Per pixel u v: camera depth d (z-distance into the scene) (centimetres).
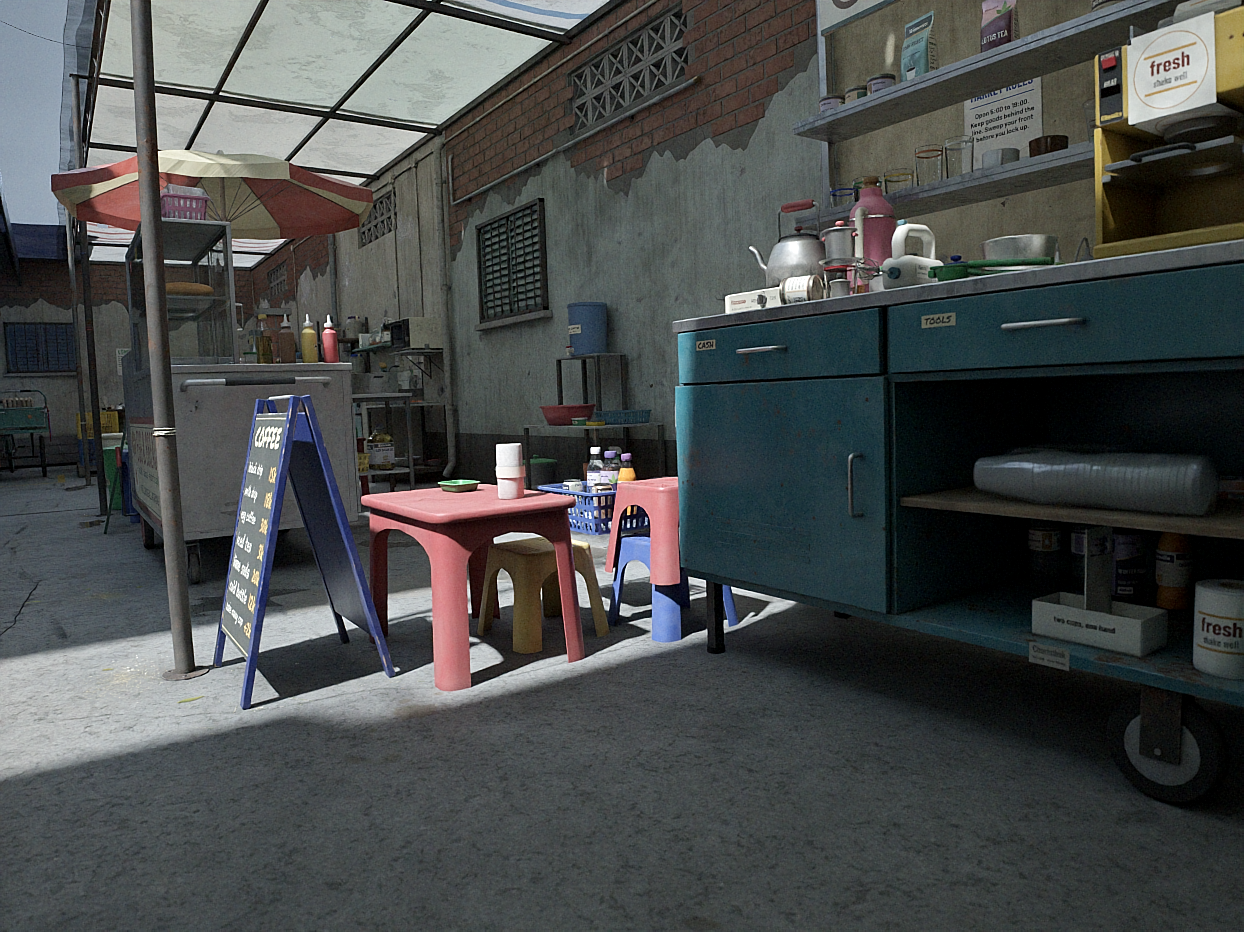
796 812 131.3
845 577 170.7
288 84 574.4
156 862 121.4
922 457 165.9
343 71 558.1
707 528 205.5
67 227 792.3
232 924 106.1
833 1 229.7
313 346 340.7
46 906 110.0
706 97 421.2
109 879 116.8
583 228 523.9
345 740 166.3
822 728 164.0
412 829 130.2
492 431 650.9
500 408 636.6
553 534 209.1
